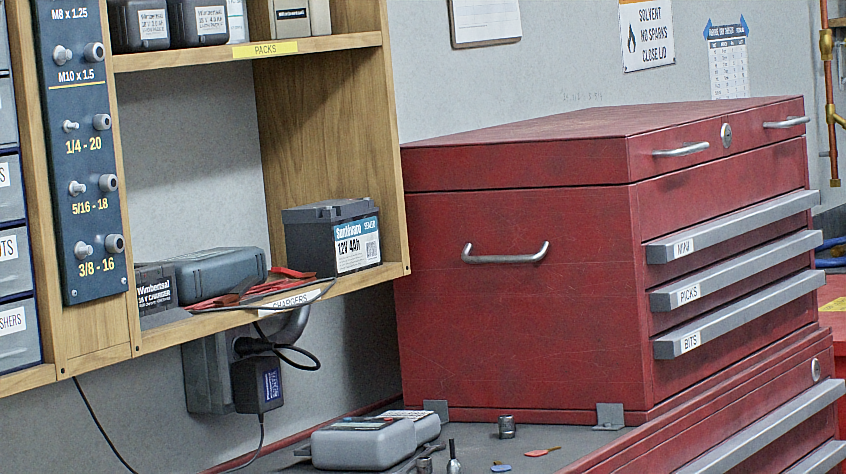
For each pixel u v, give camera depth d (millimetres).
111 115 2026
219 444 2512
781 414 2822
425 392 2633
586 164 2473
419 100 2968
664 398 2526
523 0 3270
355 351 2796
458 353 2600
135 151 2380
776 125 2844
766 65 4248
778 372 2857
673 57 3806
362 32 2501
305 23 2439
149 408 2391
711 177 2680
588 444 2416
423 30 2983
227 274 2333
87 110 1982
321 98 2548
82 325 1981
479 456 2403
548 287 2522
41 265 1936
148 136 2402
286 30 2448
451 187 2572
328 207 2415
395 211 2517
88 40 1986
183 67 2466
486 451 2427
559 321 2521
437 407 2623
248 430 2568
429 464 2290
